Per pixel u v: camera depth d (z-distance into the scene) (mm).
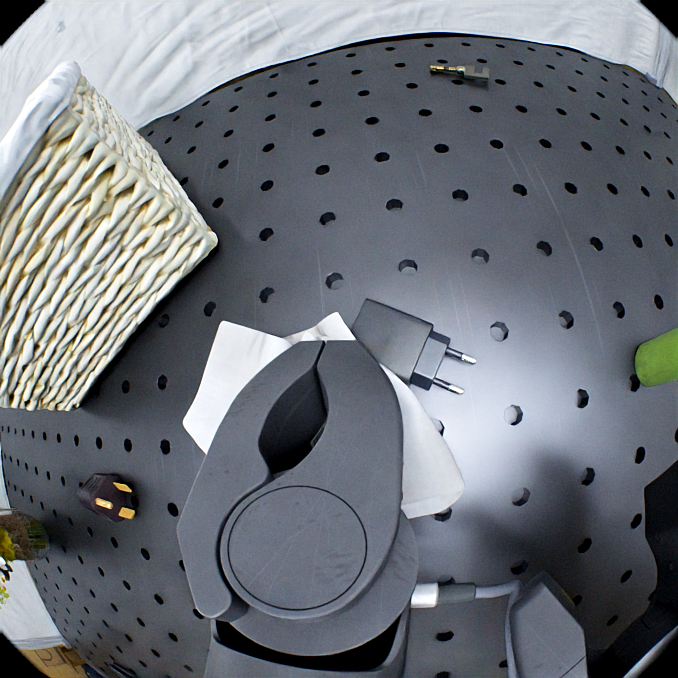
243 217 260
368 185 239
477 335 196
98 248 167
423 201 225
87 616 209
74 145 103
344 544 72
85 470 248
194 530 76
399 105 255
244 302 240
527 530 159
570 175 202
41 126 76
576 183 200
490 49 258
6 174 74
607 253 183
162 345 251
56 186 113
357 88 274
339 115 268
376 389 117
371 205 234
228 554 70
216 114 320
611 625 104
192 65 293
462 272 207
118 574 213
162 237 203
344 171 248
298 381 128
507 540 161
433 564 168
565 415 170
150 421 238
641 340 164
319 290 227
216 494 86
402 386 175
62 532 243
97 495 198
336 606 59
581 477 167
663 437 142
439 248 214
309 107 281
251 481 89
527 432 175
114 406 252
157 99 325
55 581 234
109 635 196
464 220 215
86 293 183
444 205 221
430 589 92
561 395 174
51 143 90
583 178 199
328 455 95
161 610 195
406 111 252
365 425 102
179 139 325
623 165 190
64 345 193
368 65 284
